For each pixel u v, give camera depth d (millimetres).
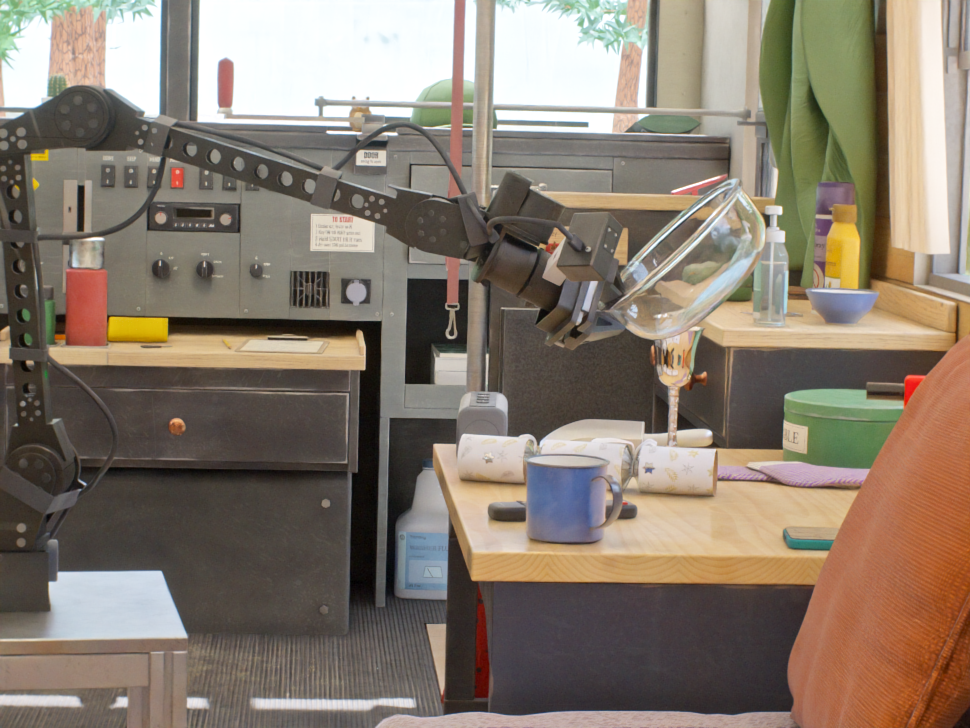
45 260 4718
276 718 3925
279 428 4487
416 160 4747
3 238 2505
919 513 1858
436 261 4761
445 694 3017
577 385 3757
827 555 2124
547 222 2362
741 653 2292
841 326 3122
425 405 4804
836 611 1973
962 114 3270
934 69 3096
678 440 2917
